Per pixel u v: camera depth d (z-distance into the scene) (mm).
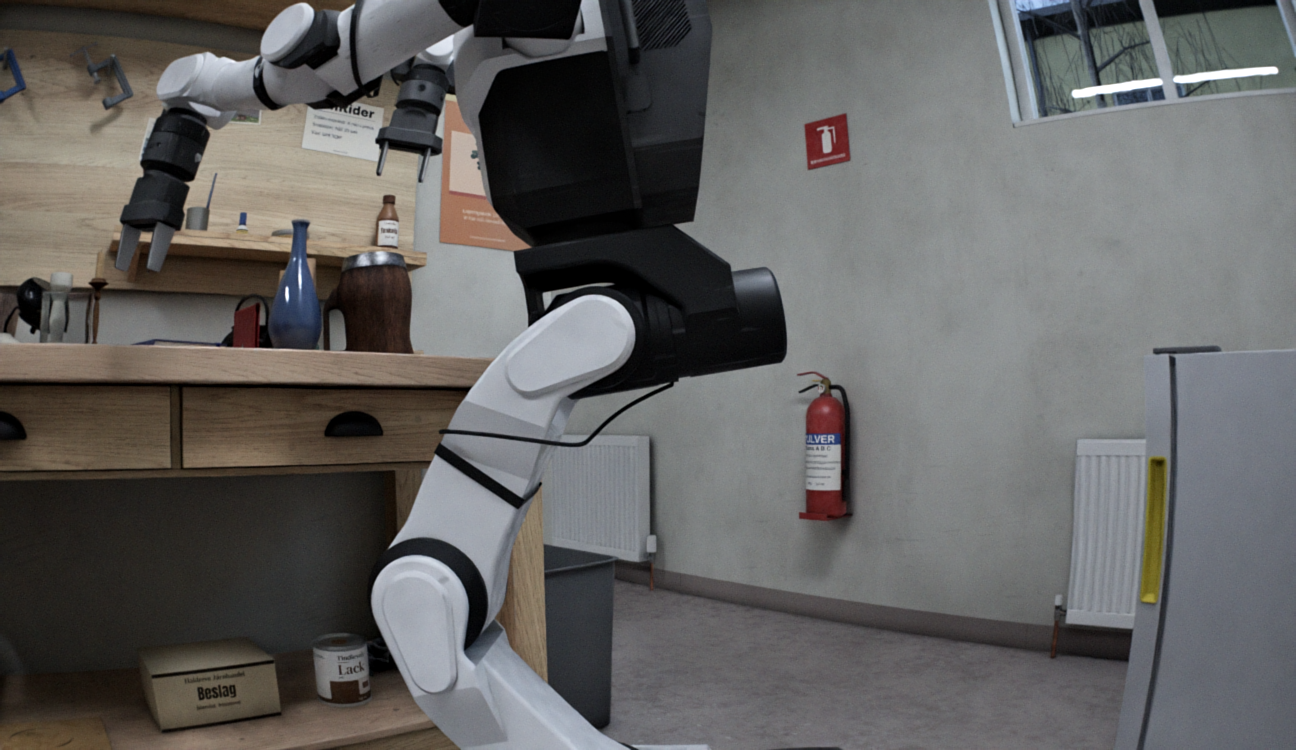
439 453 830
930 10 2404
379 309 1201
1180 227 1811
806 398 2893
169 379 908
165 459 948
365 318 1198
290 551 1632
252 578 1562
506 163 786
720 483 3212
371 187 1757
